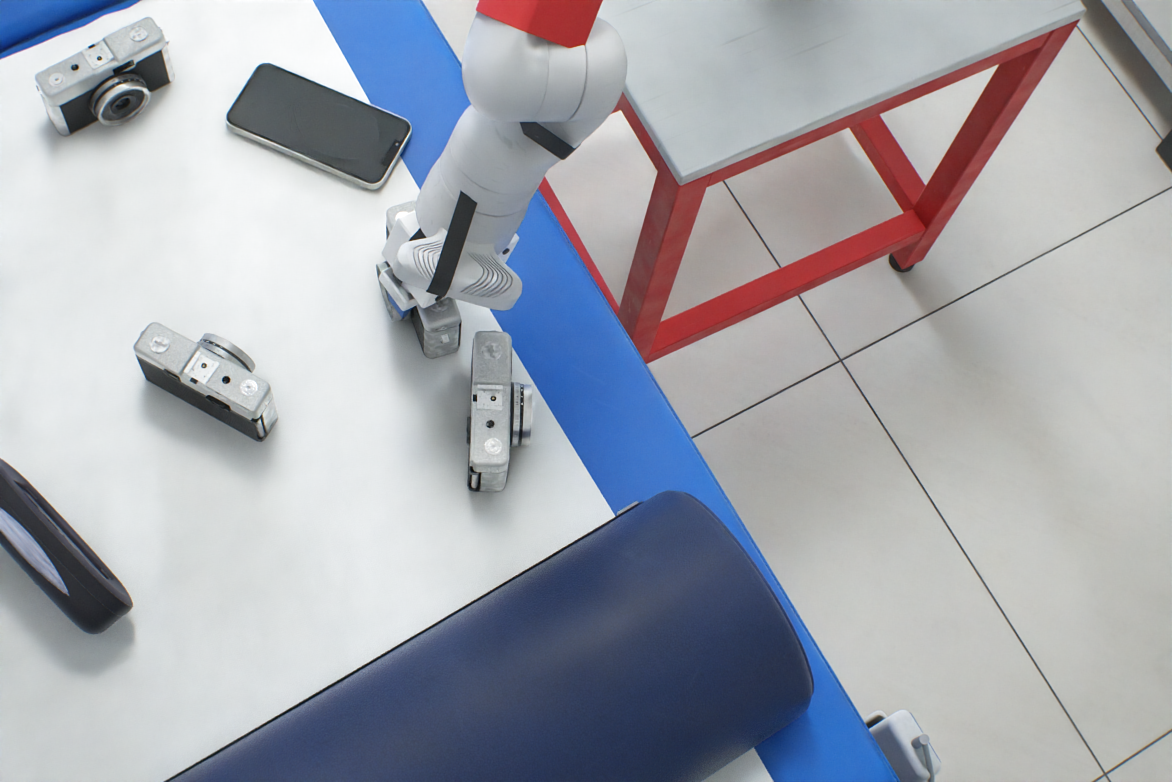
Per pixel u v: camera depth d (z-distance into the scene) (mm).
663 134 1432
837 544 1929
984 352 2042
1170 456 2013
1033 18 1520
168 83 1333
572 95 1003
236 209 1297
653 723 1089
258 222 1295
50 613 1164
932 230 1957
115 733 1136
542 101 998
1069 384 2037
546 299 1297
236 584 1184
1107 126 2189
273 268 1280
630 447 1258
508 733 1070
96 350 1242
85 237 1275
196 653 1163
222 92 1336
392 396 1252
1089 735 1869
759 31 1483
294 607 1182
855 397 2002
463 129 1066
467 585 1202
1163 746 1872
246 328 1259
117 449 1214
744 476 1950
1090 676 1896
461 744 1066
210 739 1142
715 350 2008
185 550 1189
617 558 1138
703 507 1164
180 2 1365
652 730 1089
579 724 1078
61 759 1126
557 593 1126
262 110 1323
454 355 1269
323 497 1216
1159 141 2189
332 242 1295
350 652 1175
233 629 1172
